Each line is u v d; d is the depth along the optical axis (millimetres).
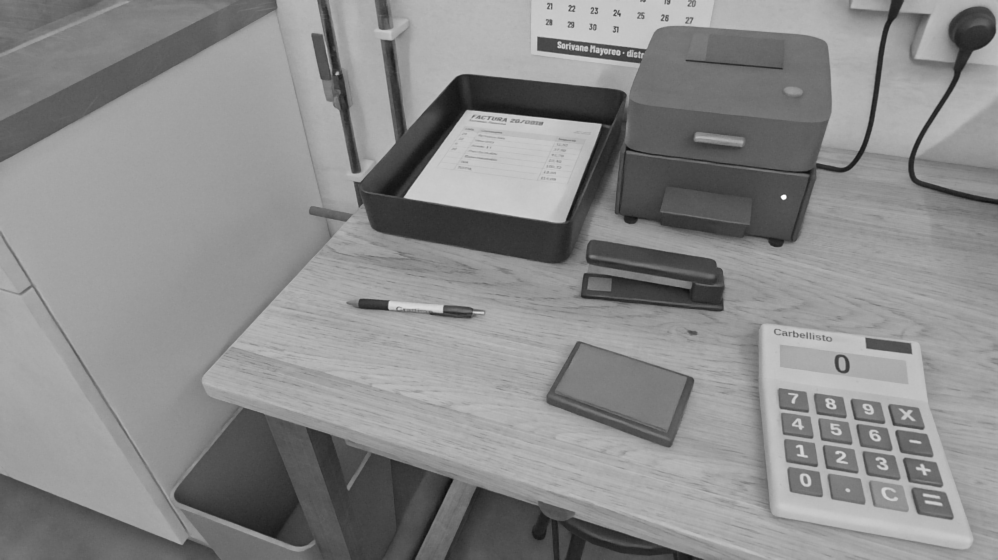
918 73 814
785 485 499
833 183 833
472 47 1005
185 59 930
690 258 660
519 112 993
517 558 1258
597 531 815
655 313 668
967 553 471
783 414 543
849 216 779
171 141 943
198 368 1088
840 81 850
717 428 559
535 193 814
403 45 1045
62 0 1092
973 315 649
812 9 812
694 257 662
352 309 690
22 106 743
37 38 899
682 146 712
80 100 797
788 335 596
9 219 752
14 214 756
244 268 1144
